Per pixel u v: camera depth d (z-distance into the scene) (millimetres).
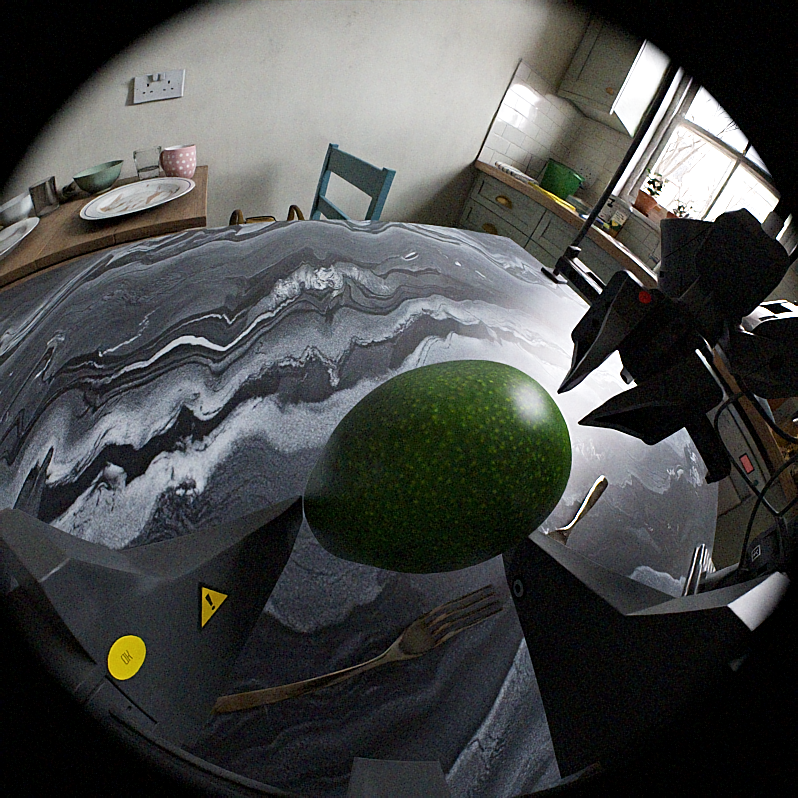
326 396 245
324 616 147
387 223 536
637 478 300
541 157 1068
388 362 290
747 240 57
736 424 478
